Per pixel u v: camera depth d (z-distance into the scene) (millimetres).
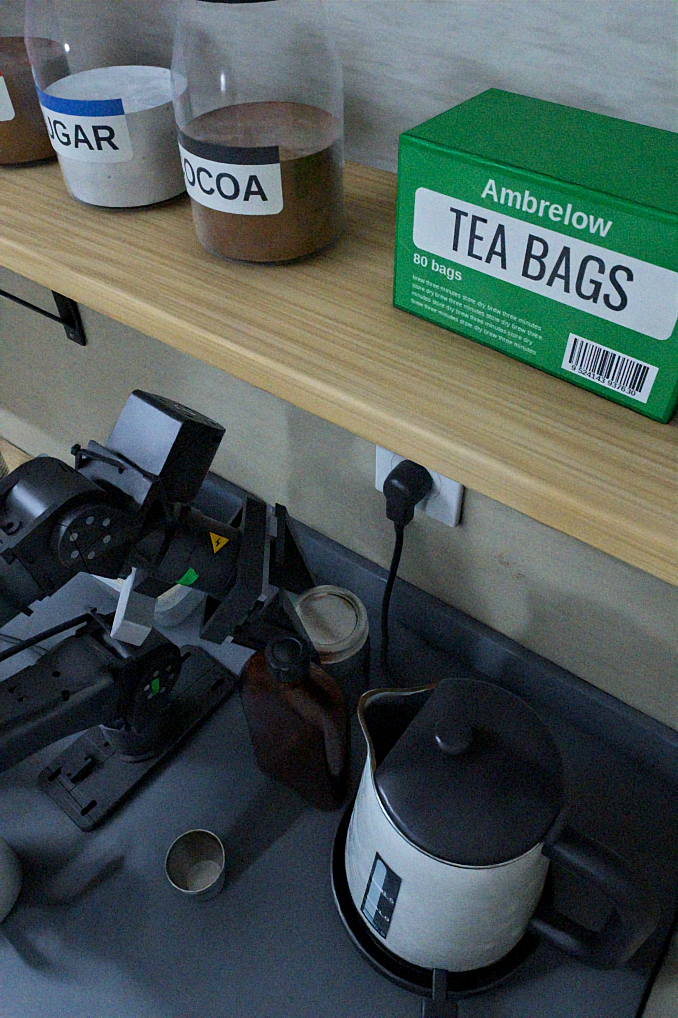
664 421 294
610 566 561
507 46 379
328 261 389
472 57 393
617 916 438
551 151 283
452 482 596
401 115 438
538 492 277
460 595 706
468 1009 548
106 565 490
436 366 325
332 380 320
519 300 306
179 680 728
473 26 383
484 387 314
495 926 484
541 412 302
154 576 551
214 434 528
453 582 700
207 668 736
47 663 569
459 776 440
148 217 427
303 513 792
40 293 850
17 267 418
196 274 383
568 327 298
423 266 329
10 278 872
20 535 436
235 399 736
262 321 352
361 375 322
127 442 520
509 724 464
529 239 286
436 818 426
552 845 419
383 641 737
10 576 439
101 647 588
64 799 650
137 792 664
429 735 460
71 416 1013
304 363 328
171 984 563
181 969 570
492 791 434
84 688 557
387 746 552
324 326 348
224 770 676
